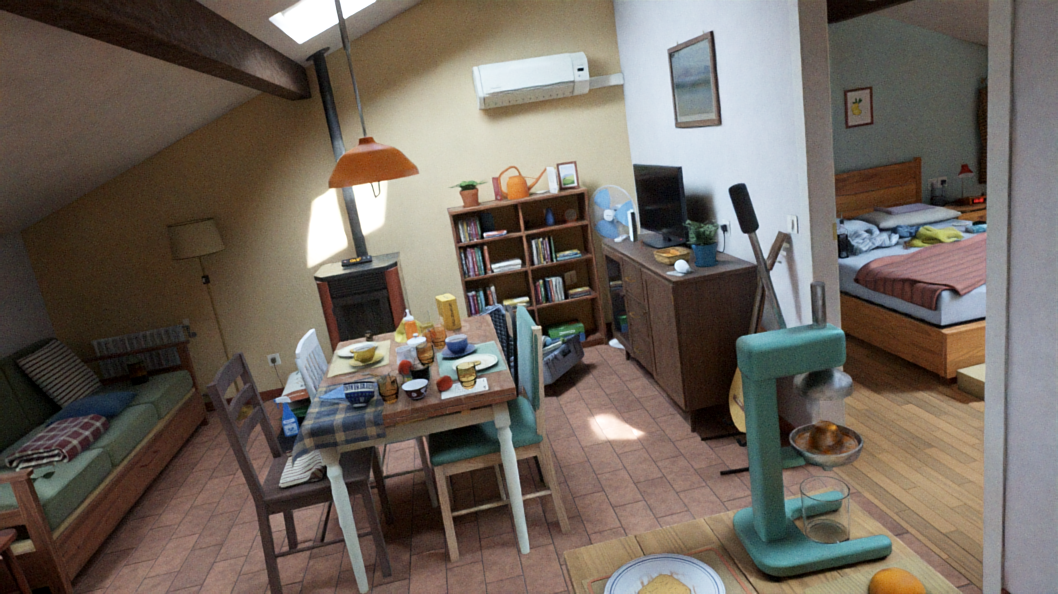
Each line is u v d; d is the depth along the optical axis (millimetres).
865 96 5266
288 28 3682
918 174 5433
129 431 3604
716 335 3314
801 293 2939
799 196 2786
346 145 4684
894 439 3123
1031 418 1839
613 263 4538
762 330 3053
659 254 3559
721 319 3300
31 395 3928
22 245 4446
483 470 3429
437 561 2744
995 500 2014
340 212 4774
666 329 3447
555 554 2671
